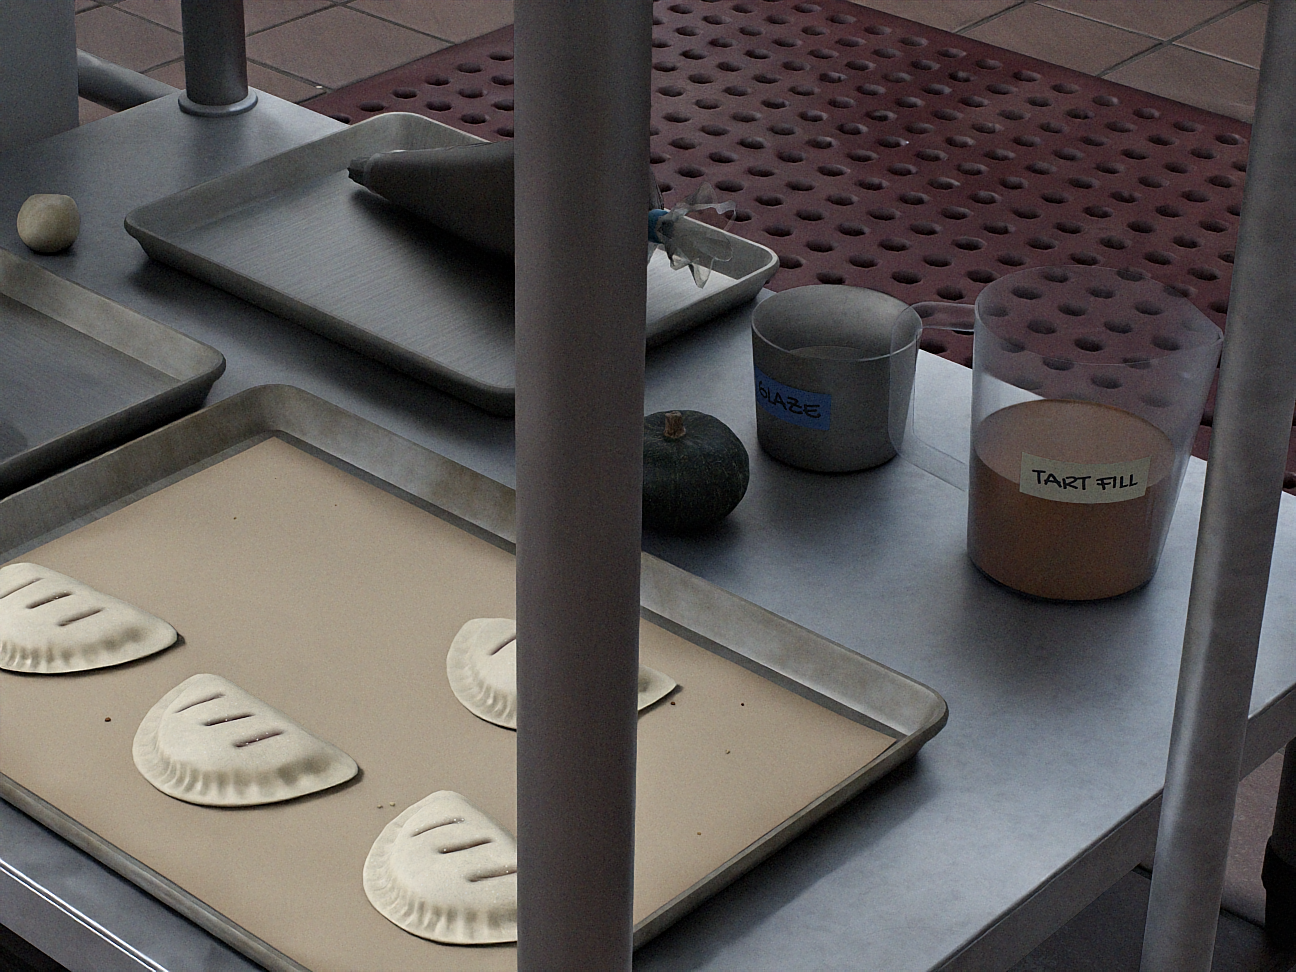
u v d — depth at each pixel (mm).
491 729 1297
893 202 2370
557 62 835
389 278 1700
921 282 2239
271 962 1124
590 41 830
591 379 885
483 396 1551
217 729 1258
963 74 2622
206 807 1242
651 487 1431
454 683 1322
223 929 1140
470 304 1672
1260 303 1061
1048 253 2290
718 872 1175
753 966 1162
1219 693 1145
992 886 1211
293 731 1261
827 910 1195
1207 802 1171
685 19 2726
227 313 1663
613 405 893
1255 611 1129
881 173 2420
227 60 1903
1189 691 1151
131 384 1579
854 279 2242
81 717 1299
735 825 1238
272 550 1428
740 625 1356
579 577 920
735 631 1358
